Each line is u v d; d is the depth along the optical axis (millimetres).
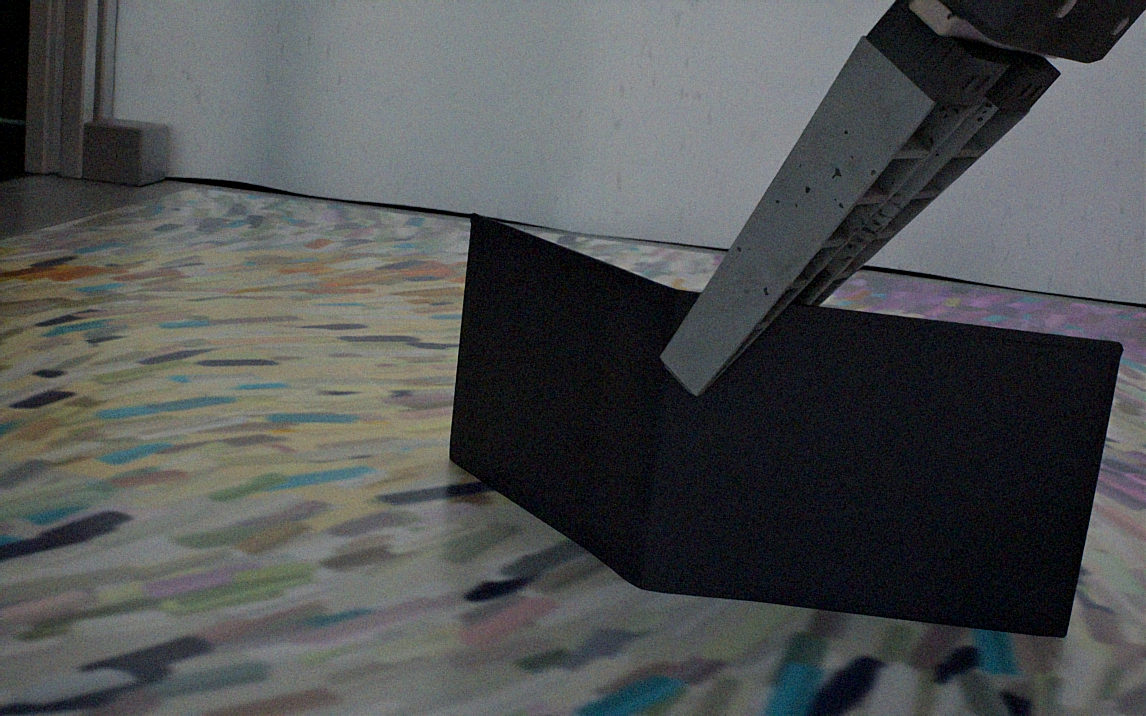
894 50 330
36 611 362
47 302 656
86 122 977
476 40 972
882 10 923
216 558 405
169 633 359
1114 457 584
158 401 535
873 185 363
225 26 1012
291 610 379
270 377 578
